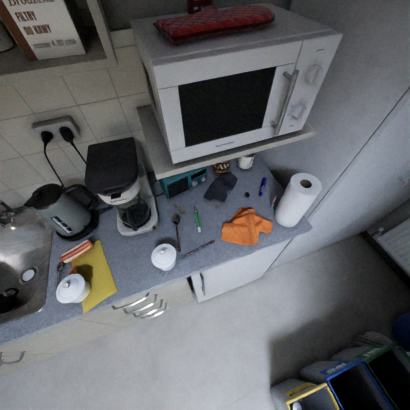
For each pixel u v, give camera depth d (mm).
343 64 607
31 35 400
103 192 610
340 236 1556
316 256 1713
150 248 833
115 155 696
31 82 638
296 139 678
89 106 748
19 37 398
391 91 513
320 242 1466
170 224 897
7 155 781
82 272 780
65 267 796
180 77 409
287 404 877
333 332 1394
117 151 708
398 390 1066
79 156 887
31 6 371
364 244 1764
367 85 561
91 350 1373
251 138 613
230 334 1404
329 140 731
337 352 1329
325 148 758
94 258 812
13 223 922
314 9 643
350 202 963
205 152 592
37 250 1025
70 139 752
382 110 544
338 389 1198
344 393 1153
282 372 1278
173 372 1293
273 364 1302
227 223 864
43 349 1034
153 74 407
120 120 828
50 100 692
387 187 982
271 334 1397
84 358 1348
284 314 1466
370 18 511
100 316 930
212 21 440
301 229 864
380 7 486
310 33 462
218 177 1025
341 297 1521
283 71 478
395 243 1460
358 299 1510
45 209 711
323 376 985
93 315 882
